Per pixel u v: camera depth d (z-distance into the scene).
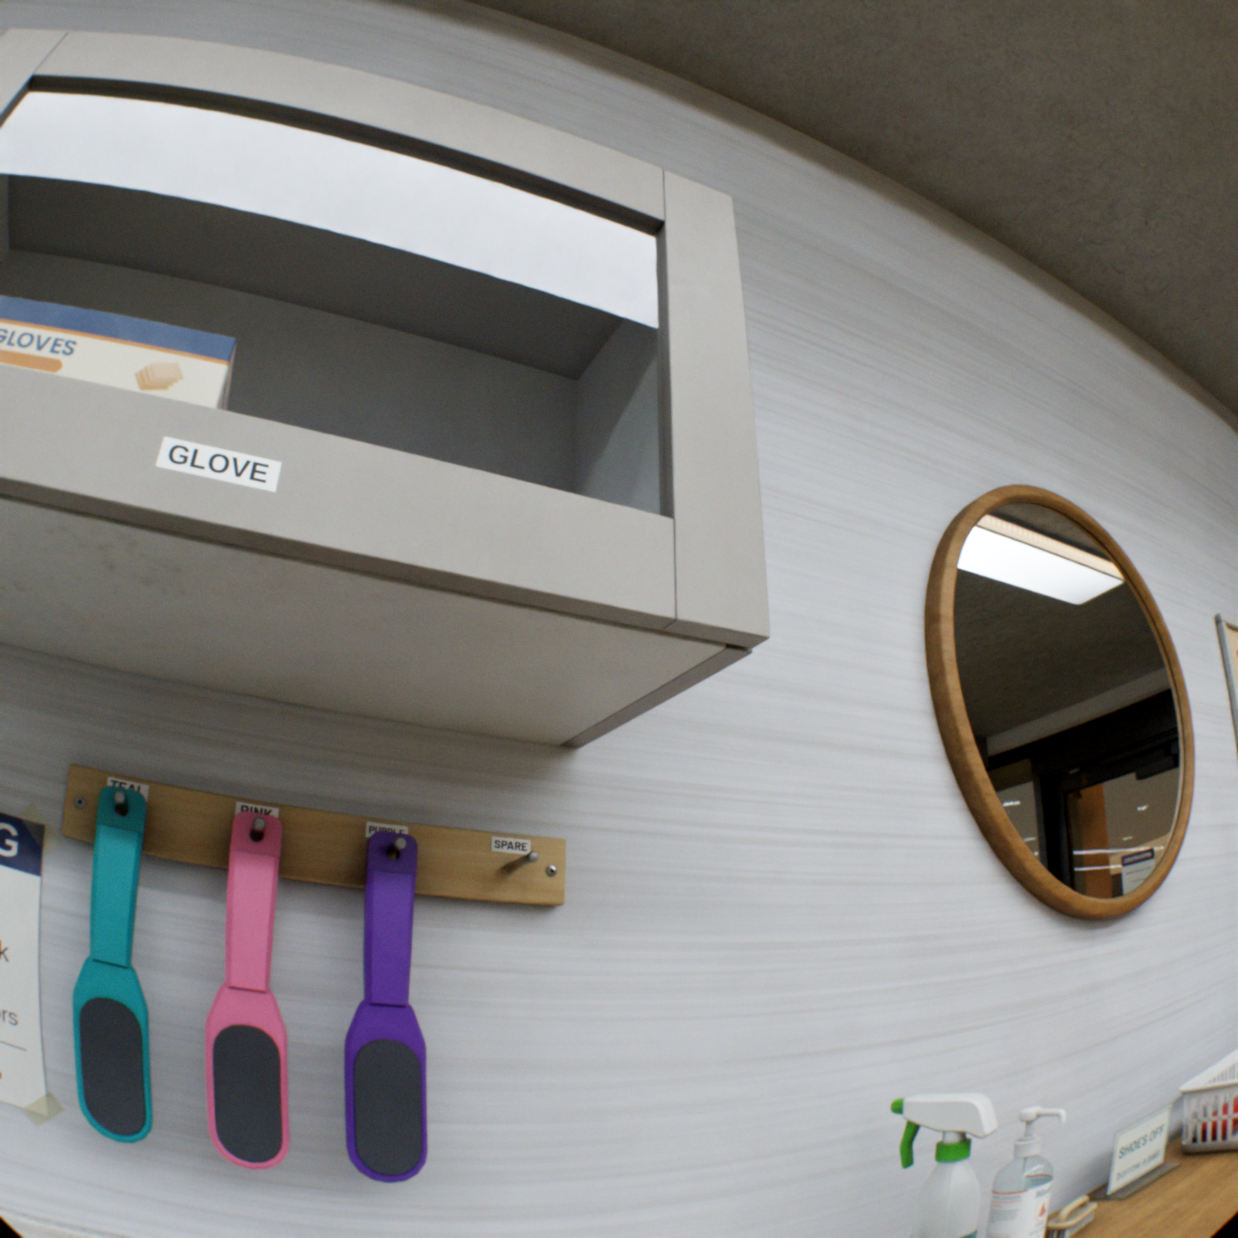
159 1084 0.461
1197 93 1.006
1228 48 0.892
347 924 0.572
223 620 0.473
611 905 0.664
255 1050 0.467
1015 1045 0.784
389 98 0.525
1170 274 1.428
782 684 0.819
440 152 0.534
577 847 0.671
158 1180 0.423
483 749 0.668
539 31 1.069
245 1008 0.478
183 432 0.383
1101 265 1.443
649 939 0.666
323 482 0.407
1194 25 0.878
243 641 0.502
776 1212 0.608
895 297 1.170
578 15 1.065
